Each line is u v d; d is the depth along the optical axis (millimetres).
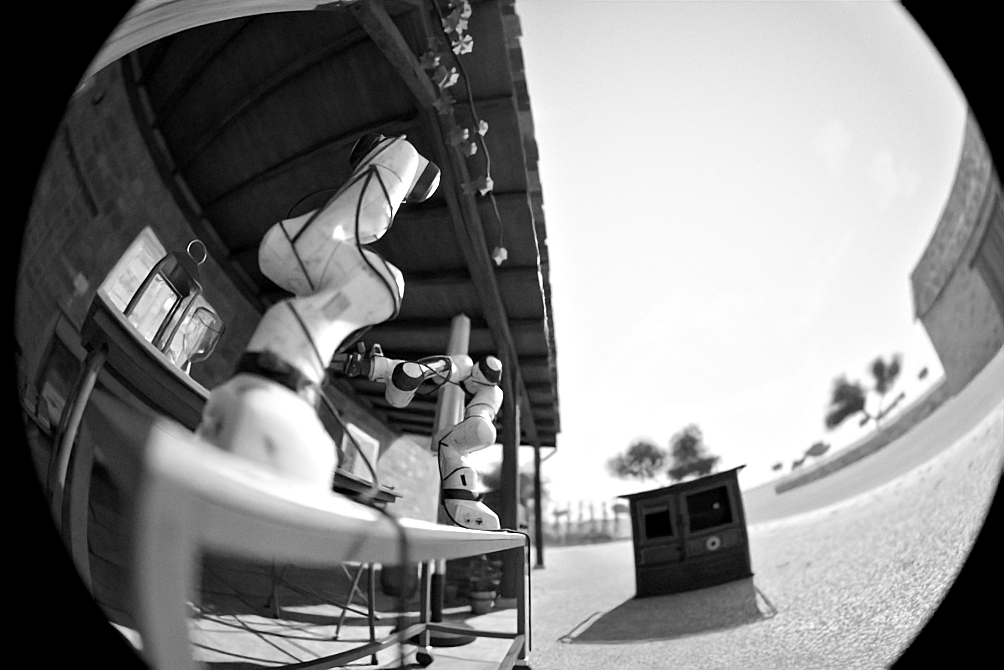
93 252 602
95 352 158
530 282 2356
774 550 1611
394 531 212
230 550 70
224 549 67
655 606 1258
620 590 1905
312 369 315
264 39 804
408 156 490
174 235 1545
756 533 2998
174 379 282
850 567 499
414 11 756
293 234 358
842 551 730
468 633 707
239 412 178
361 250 404
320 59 1015
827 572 623
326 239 388
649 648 690
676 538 1676
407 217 1844
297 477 189
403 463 5896
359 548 164
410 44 884
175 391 281
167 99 744
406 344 3306
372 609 670
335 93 1228
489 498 2408
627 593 1754
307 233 369
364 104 1309
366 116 1372
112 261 841
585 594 1935
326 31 893
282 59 964
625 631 949
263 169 1599
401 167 475
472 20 947
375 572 2401
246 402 188
